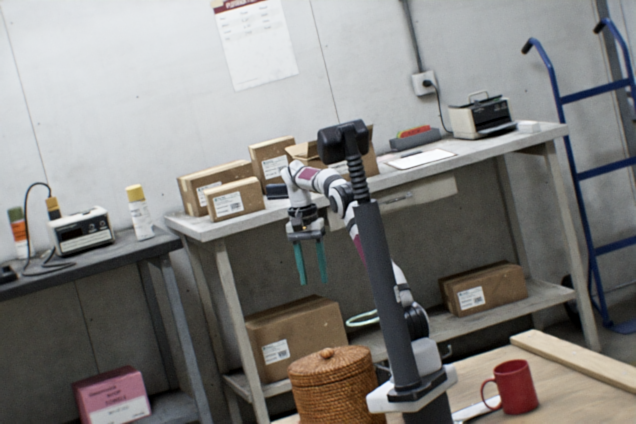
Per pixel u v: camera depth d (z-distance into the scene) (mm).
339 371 3726
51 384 6783
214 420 6983
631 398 3650
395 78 7081
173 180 6855
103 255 6207
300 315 6568
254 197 6320
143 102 6796
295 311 6641
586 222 7032
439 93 7140
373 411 3474
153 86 6802
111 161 6780
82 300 6792
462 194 7205
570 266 6682
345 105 7030
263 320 6624
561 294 6789
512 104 7235
